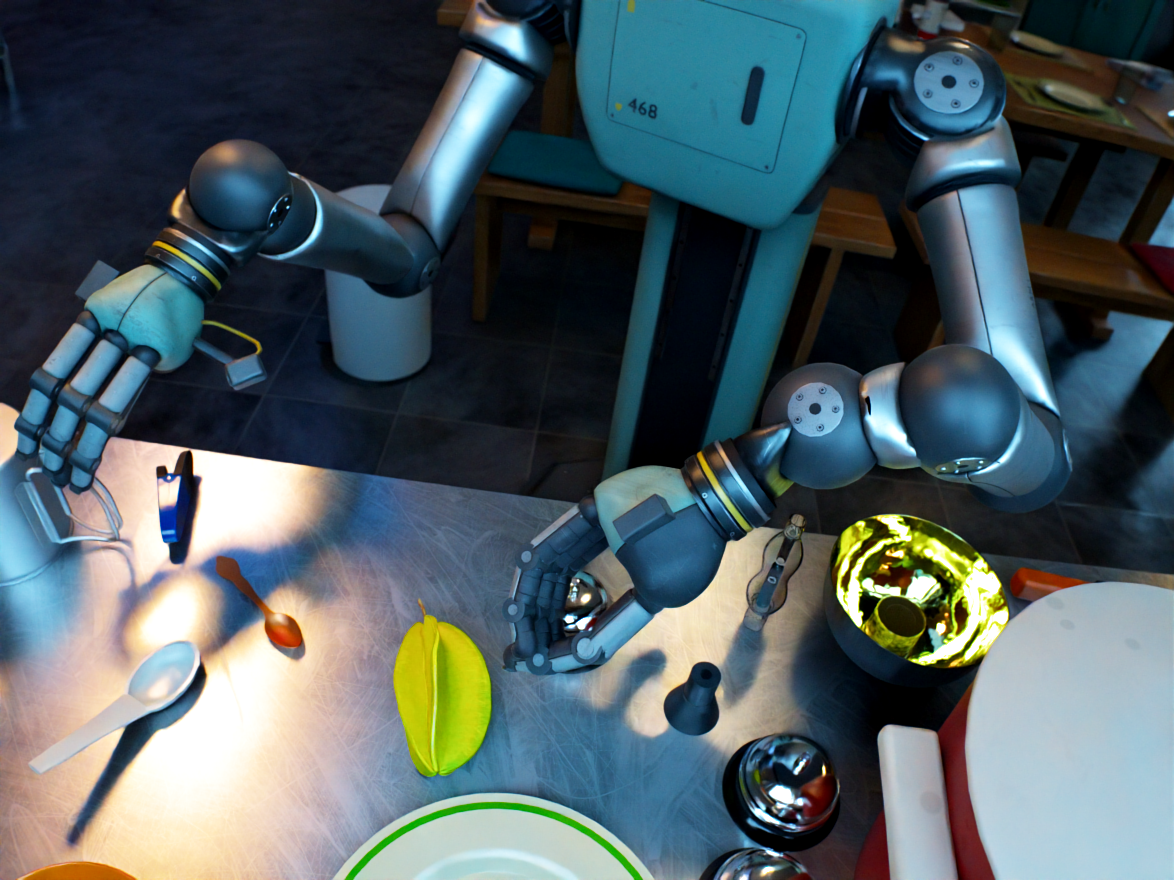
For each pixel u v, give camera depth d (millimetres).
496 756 555
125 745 520
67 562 617
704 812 543
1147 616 436
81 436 525
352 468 1885
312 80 3523
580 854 491
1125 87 2525
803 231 1092
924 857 366
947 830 377
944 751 418
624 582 678
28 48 3593
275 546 659
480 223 2136
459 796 505
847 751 587
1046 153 2823
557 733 573
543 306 2439
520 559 523
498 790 537
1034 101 2179
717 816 541
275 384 2057
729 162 865
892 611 645
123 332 533
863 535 671
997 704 390
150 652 573
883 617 639
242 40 3836
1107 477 2191
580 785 547
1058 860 329
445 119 906
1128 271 2177
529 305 2434
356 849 496
